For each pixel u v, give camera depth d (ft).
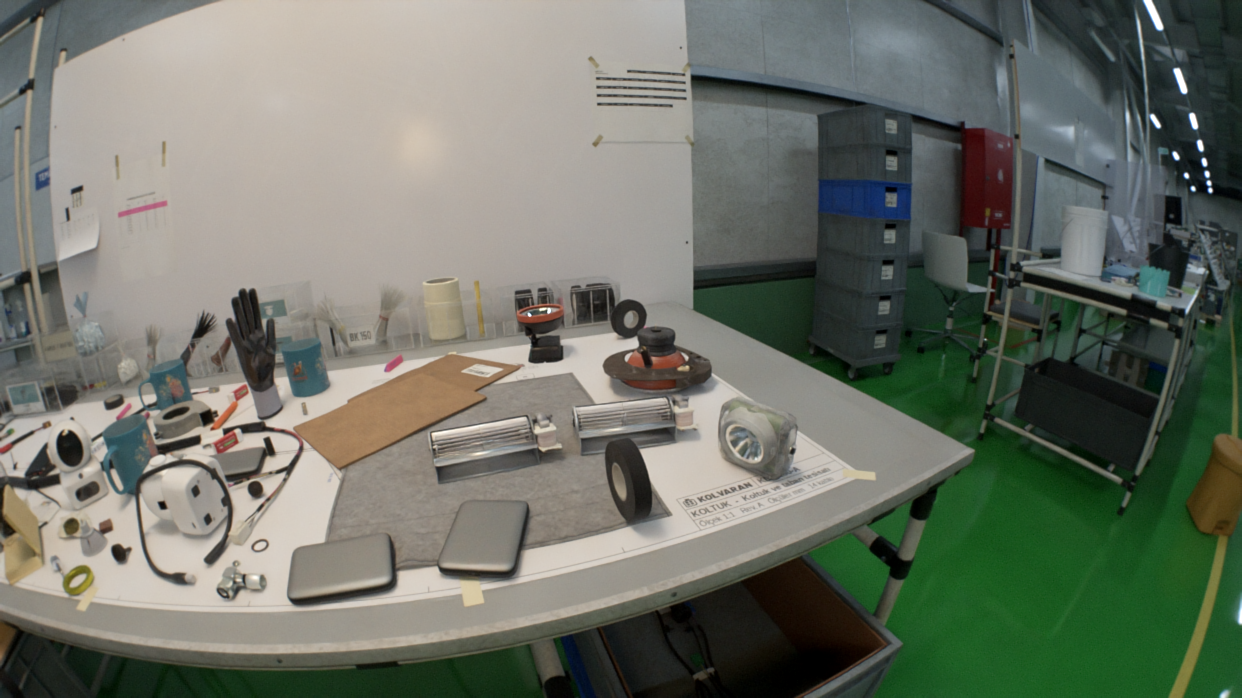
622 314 3.663
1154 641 1.995
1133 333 7.668
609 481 1.752
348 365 3.350
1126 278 5.390
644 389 2.703
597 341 3.710
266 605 1.120
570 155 4.261
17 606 0.557
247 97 3.119
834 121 9.350
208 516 1.382
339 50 3.311
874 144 8.369
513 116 3.997
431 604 1.246
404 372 3.180
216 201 3.255
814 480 1.798
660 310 4.568
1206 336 9.786
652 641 2.604
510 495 1.807
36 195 4.608
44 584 0.750
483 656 3.915
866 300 9.284
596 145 4.313
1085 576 3.413
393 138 3.703
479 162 4.012
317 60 3.266
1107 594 2.992
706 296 10.516
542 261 4.439
